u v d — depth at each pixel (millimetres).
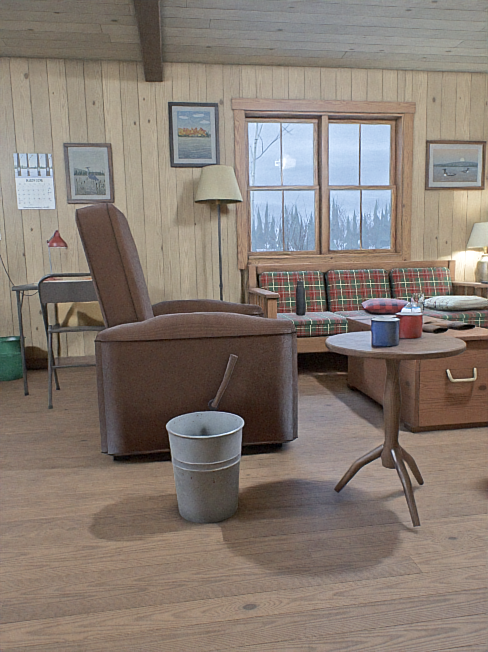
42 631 1134
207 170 3746
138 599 1233
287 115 4120
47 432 2488
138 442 2046
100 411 2035
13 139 3800
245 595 1239
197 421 1762
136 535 1525
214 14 3153
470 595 1219
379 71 4141
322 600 1214
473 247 4466
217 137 4000
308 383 3344
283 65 4007
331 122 4257
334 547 1435
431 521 1564
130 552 1435
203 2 3005
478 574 1298
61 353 4057
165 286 4110
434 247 4412
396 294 4164
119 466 2048
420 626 1121
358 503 1690
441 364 2322
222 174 3724
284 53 3774
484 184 4384
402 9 3149
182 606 1205
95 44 3541
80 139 3869
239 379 2073
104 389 1996
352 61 3960
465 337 2307
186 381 2041
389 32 3465
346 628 1120
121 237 2101
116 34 3395
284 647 1070
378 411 2697
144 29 3013
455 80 4245
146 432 2045
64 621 1164
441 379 2332
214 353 2044
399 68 4130
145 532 1541
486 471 1916
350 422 2528
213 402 2033
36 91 3781
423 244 4395
